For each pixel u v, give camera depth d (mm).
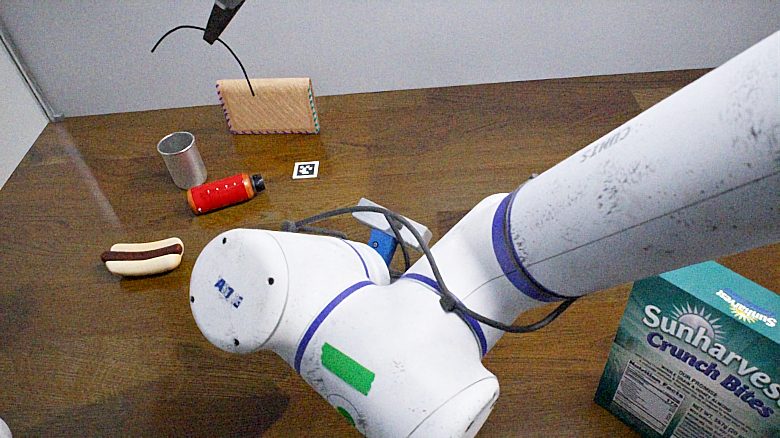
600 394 766
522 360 843
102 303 981
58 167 1277
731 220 279
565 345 855
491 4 1246
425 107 1334
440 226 1054
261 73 1354
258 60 1330
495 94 1352
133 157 1281
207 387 849
